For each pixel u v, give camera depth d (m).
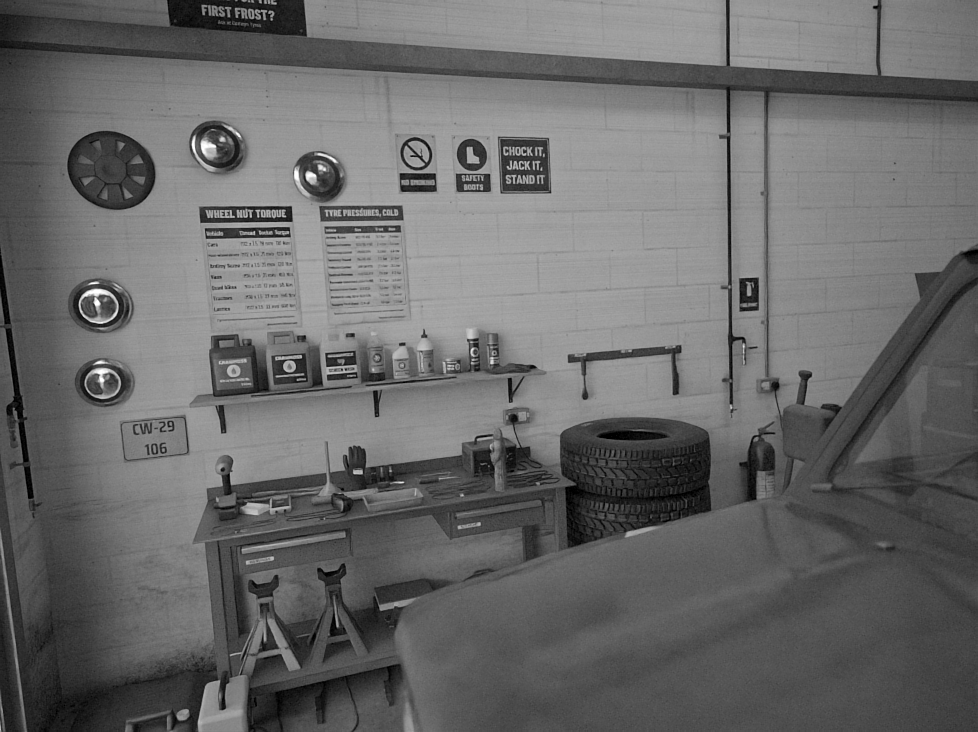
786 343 4.176
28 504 2.741
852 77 4.027
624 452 3.055
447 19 3.327
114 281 2.965
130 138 2.922
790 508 1.615
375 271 3.321
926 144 4.389
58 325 2.912
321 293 3.251
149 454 3.067
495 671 1.106
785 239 4.102
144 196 2.958
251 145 3.092
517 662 1.121
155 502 3.100
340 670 2.874
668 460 3.045
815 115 4.088
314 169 3.144
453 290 3.461
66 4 2.819
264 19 3.059
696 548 1.454
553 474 3.286
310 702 2.954
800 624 1.077
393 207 3.322
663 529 1.611
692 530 1.566
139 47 2.829
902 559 1.242
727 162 3.861
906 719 0.843
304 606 3.363
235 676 2.852
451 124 3.380
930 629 1.017
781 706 0.897
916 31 4.275
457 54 3.258
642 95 3.705
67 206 2.883
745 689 0.941
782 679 0.950
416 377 3.357
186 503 3.142
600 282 3.727
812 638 1.035
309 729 2.768
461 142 3.402
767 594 1.182
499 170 3.480
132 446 3.043
